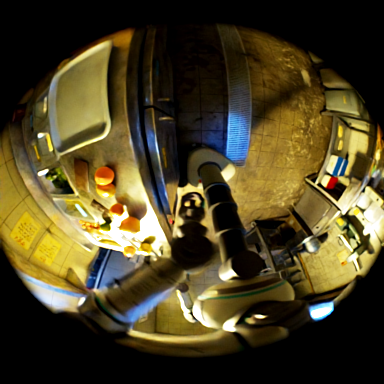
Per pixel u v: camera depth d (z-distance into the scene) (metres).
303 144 0.891
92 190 0.298
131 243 0.511
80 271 0.401
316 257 1.003
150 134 0.350
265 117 0.778
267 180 1.234
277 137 0.894
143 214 0.362
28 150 0.147
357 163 0.439
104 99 0.126
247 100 0.691
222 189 0.533
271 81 0.494
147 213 0.357
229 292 0.140
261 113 0.758
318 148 0.879
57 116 0.123
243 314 0.068
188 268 0.109
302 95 0.495
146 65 0.165
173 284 0.092
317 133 0.754
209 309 0.111
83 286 0.250
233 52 0.306
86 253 0.550
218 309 0.103
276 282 0.131
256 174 1.187
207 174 0.694
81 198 0.324
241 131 0.897
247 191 1.343
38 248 0.173
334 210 0.674
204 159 0.830
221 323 0.070
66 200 0.393
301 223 1.243
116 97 0.141
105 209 0.349
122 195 0.309
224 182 0.591
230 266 0.212
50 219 0.331
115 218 0.375
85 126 0.169
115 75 0.100
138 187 0.290
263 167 1.127
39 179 0.256
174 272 0.105
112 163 0.243
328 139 0.753
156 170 0.443
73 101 0.113
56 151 0.178
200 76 0.562
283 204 1.517
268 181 1.243
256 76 0.492
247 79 0.536
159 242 0.501
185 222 0.189
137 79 0.199
